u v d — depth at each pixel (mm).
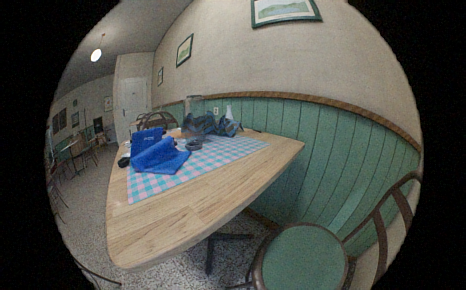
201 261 567
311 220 570
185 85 1181
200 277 455
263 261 268
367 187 300
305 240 310
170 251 89
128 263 52
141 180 191
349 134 347
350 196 379
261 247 323
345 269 134
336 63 279
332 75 323
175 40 1153
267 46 475
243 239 757
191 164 266
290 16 273
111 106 2691
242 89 698
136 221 108
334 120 386
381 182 229
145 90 2530
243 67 635
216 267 539
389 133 168
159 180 199
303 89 453
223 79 778
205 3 536
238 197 176
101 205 698
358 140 318
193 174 228
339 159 408
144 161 224
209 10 568
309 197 562
